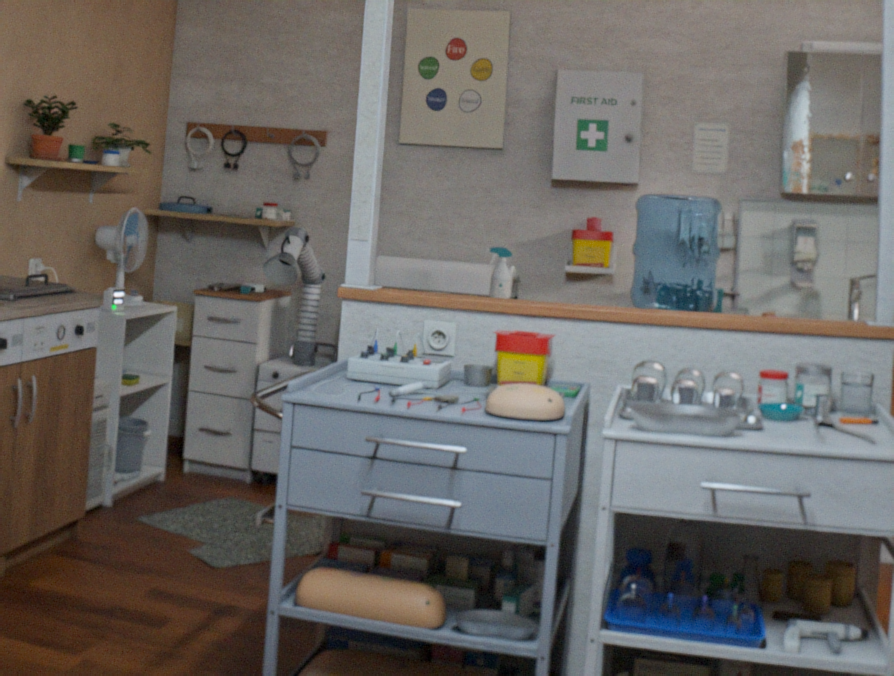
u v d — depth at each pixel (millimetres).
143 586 3390
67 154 4652
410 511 2237
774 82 4750
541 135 5008
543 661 2107
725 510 2063
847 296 4508
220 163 5422
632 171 4722
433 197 5102
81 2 4740
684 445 2110
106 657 2831
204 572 3571
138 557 3659
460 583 2398
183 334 5037
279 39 5439
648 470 2118
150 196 5378
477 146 5055
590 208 4893
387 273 4942
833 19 4718
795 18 4767
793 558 2439
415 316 2795
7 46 4224
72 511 3721
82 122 4765
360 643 2525
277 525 2308
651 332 2625
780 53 4762
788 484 2038
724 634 2043
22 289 3603
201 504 4338
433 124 5129
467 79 5118
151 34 5361
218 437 4799
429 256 5063
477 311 2753
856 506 1994
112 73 5008
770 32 4789
